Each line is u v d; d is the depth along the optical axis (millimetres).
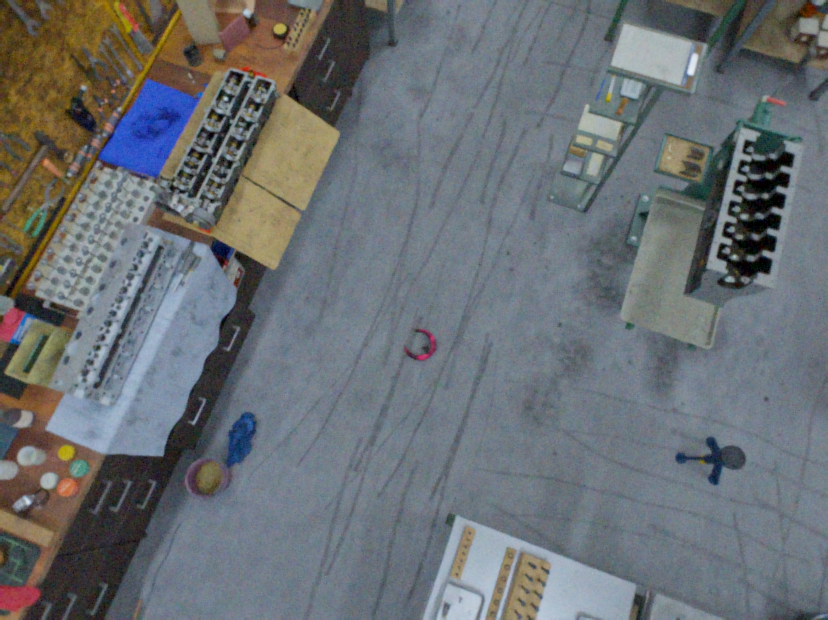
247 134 2295
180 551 2809
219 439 2956
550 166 3369
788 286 3147
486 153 3398
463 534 2011
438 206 3306
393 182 3353
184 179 2231
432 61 3583
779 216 2131
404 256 3223
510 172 3362
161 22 2517
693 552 2779
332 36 2883
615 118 2491
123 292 2096
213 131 2275
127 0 2288
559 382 3016
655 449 2916
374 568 2777
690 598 2724
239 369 3056
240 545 2813
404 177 3361
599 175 2992
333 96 3175
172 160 2338
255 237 2409
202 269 2322
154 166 2399
